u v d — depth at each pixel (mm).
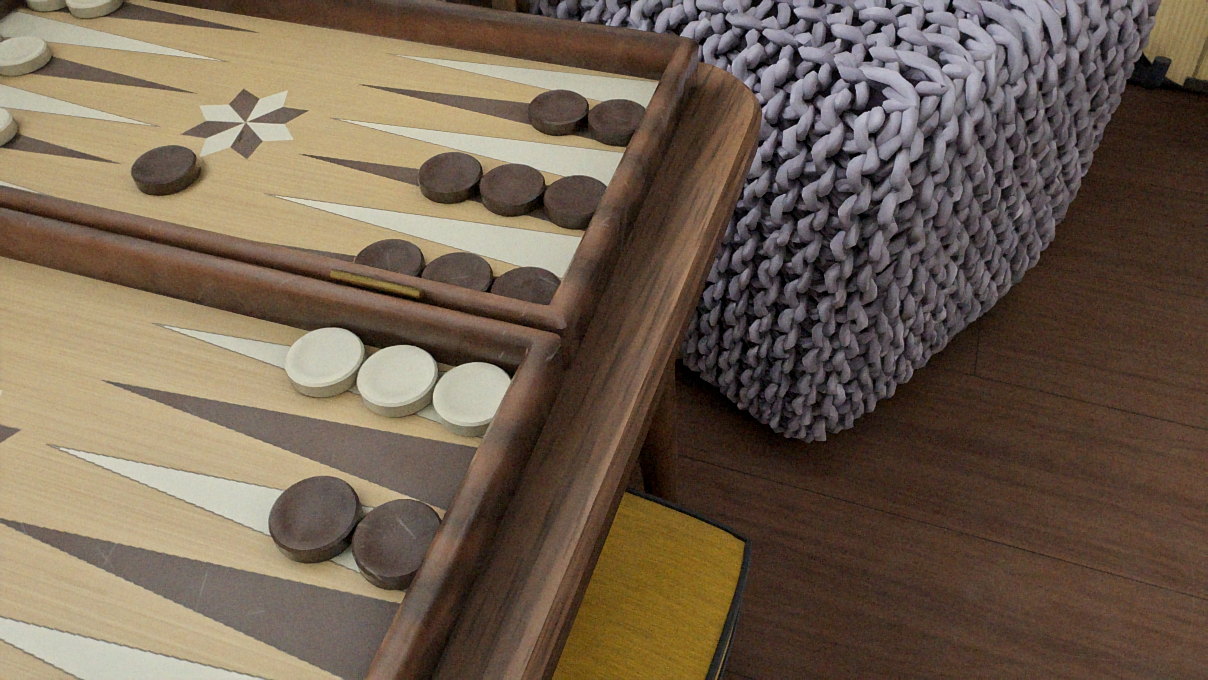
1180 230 1102
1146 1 752
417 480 341
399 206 445
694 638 609
